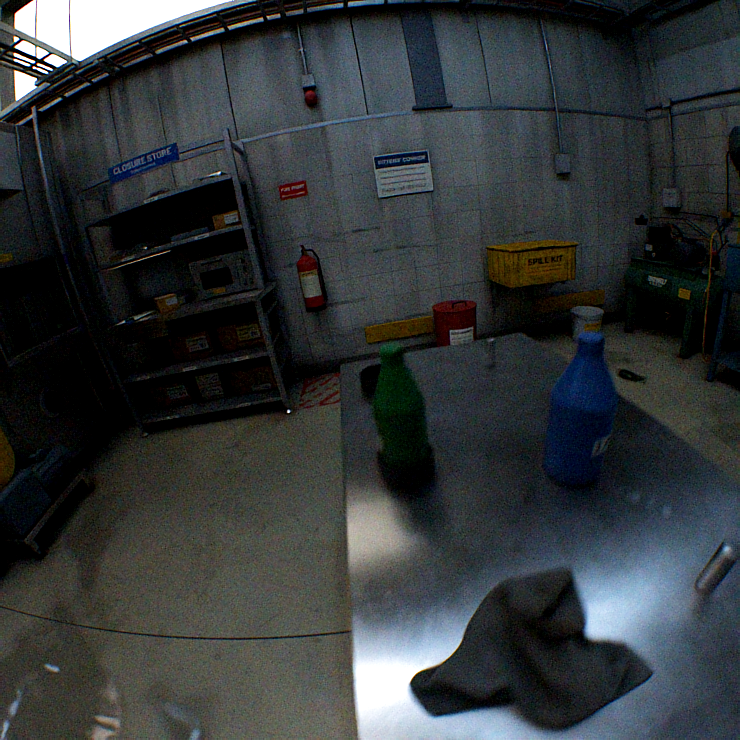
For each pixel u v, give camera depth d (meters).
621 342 2.517
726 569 0.201
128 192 2.201
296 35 1.846
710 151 1.642
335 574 1.167
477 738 0.185
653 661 0.191
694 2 1.024
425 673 0.247
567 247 2.155
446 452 0.543
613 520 0.350
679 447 0.420
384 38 1.896
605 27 1.757
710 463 0.370
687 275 1.911
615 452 0.453
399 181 2.349
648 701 0.162
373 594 0.337
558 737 0.166
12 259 1.518
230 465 1.913
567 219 2.528
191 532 1.444
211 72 1.904
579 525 0.359
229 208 2.345
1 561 1.223
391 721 0.213
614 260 2.693
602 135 2.223
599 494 0.392
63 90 1.710
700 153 1.743
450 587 0.329
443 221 2.499
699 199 1.921
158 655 0.880
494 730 0.188
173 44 1.726
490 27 1.857
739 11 0.737
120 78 1.803
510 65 1.995
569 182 2.398
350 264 2.593
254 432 2.225
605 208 2.493
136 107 1.934
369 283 2.665
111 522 1.538
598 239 2.607
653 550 0.294
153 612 1.046
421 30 1.861
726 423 1.349
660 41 1.556
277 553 1.291
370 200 2.404
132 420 2.715
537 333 2.945
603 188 2.419
